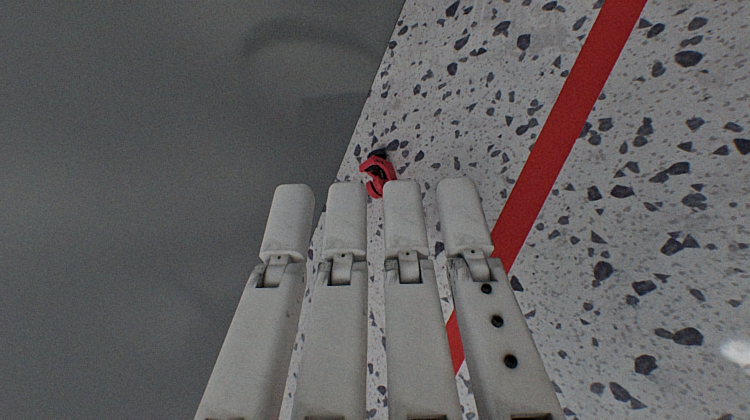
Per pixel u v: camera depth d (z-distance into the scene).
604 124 0.194
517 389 0.060
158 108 0.219
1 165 0.178
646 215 0.174
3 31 0.161
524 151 0.224
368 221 0.314
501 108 0.241
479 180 0.243
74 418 0.260
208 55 0.227
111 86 0.197
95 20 0.182
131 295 0.254
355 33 0.304
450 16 0.288
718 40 0.167
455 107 0.268
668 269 0.165
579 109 0.205
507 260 0.219
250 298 0.079
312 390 0.061
